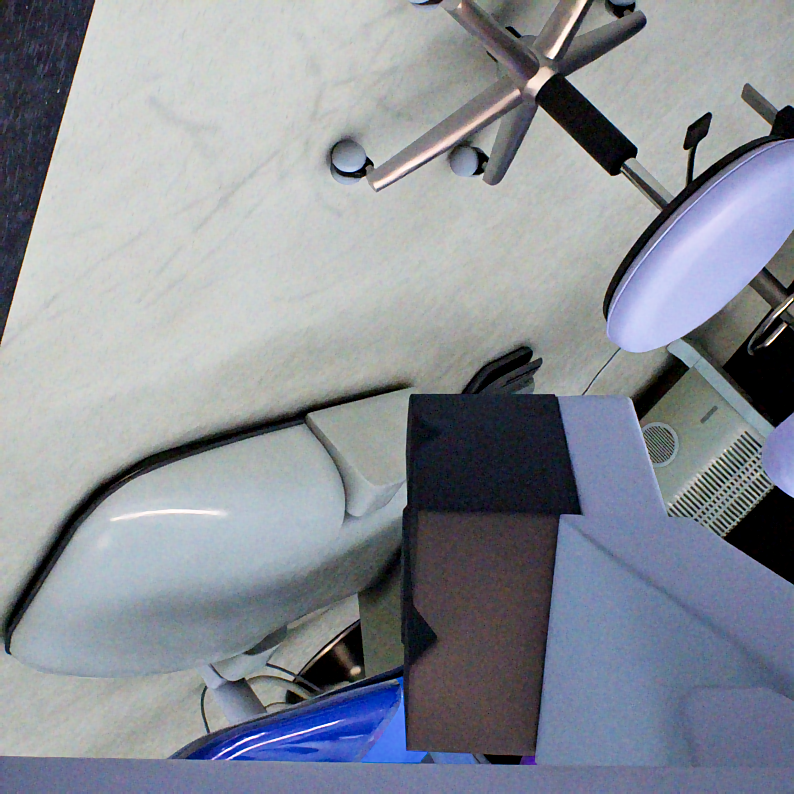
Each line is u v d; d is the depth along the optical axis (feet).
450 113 8.396
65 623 9.173
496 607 0.320
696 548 0.298
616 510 0.310
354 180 7.857
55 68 5.985
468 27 7.186
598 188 10.590
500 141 8.337
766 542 15.012
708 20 9.759
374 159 8.209
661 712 0.293
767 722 0.250
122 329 7.761
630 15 8.391
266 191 7.715
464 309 10.578
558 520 0.310
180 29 6.323
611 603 0.299
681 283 7.120
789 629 0.274
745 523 15.103
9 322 7.047
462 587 0.317
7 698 10.221
